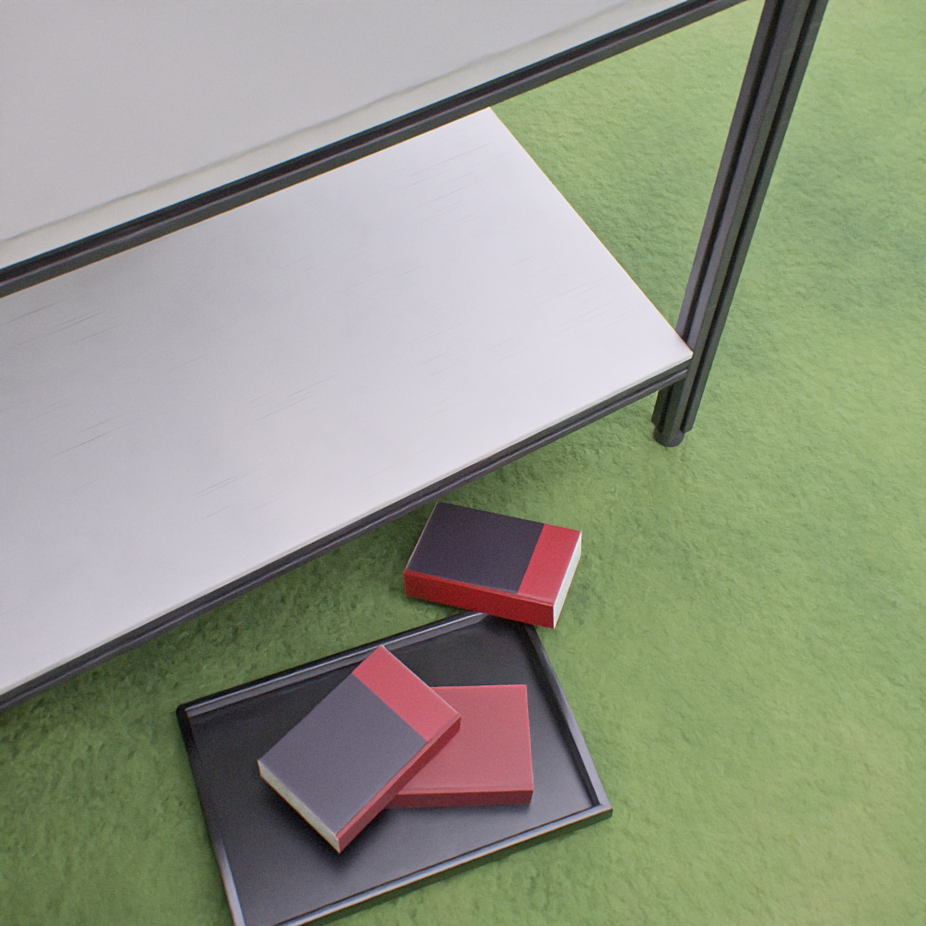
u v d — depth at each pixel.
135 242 1.174
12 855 1.736
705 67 2.509
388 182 2.017
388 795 1.701
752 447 2.093
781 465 2.079
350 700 1.740
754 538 2.011
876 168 2.399
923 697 1.897
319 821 1.664
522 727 1.780
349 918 1.712
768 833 1.790
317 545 1.731
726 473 2.067
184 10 1.006
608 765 1.825
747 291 2.248
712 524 2.020
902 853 1.787
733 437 2.101
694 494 2.045
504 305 1.911
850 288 2.261
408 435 1.793
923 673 1.915
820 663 1.915
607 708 1.865
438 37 1.158
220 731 1.807
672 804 1.803
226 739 1.801
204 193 1.173
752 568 1.986
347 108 1.163
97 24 0.978
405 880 1.696
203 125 1.094
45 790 1.778
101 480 1.738
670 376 1.908
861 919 1.742
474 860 1.716
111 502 1.722
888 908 1.751
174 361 1.836
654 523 2.017
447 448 1.785
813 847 1.784
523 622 1.875
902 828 1.803
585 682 1.883
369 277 1.925
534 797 1.780
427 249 1.956
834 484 2.066
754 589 1.969
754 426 2.113
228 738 1.802
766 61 1.513
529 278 1.937
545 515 2.015
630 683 1.886
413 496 1.768
